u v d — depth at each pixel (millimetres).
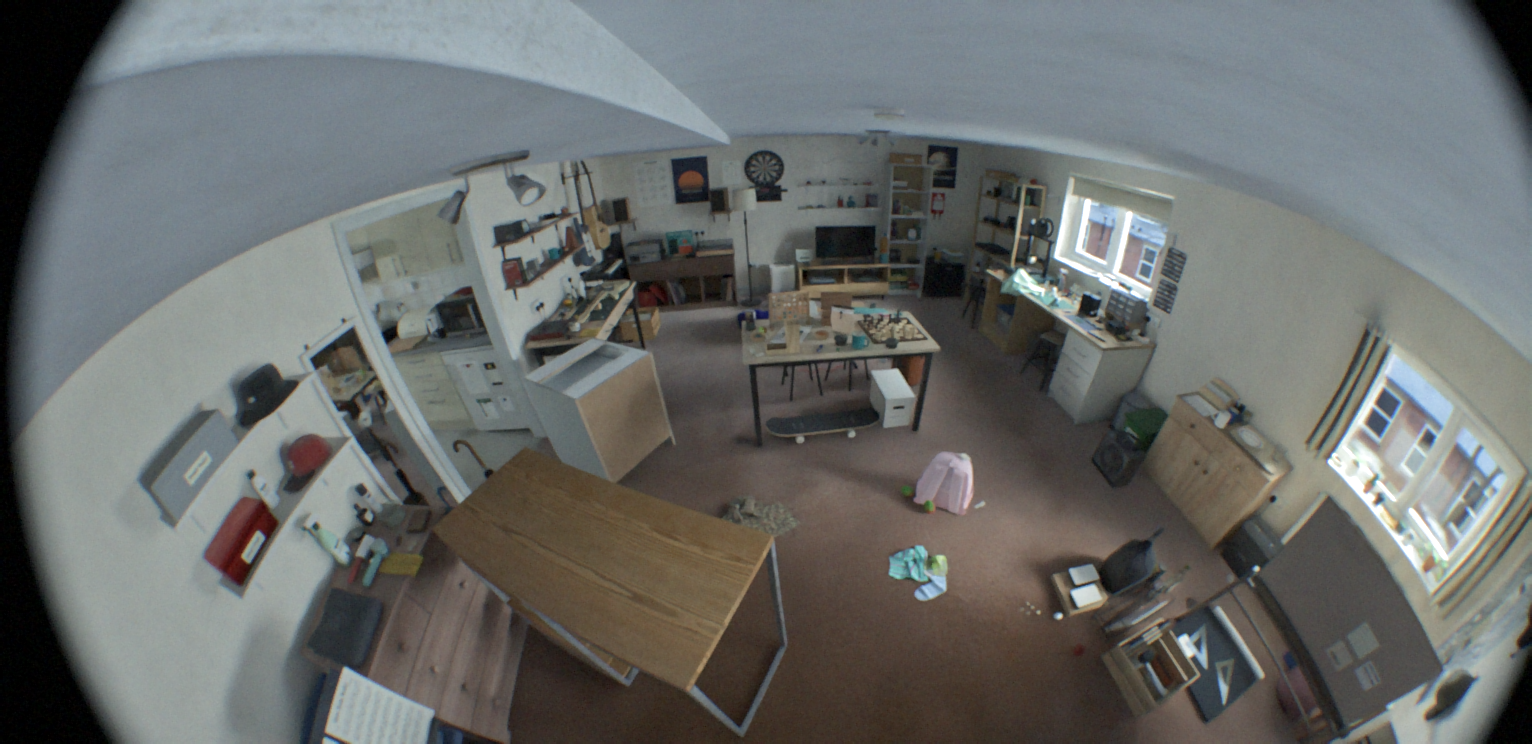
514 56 165
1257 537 1416
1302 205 836
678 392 3479
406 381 2599
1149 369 2693
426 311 2678
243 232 207
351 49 57
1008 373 3644
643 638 828
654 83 540
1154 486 2290
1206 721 880
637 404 2465
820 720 1333
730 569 1013
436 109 184
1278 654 970
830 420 2974
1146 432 2338
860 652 1609
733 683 1485
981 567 1960
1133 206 2606
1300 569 810
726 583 975
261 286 651
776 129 2829
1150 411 2538
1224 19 111
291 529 714
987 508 2311
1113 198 2805
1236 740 704
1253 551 1427
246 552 424
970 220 5161
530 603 873
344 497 1021
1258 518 1503
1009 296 4168
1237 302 1796
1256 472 1454
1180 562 1733
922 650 1593
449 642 1028
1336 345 1079
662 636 837
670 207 4673
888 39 410
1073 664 1397
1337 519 664
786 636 1694
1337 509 672
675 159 4344
